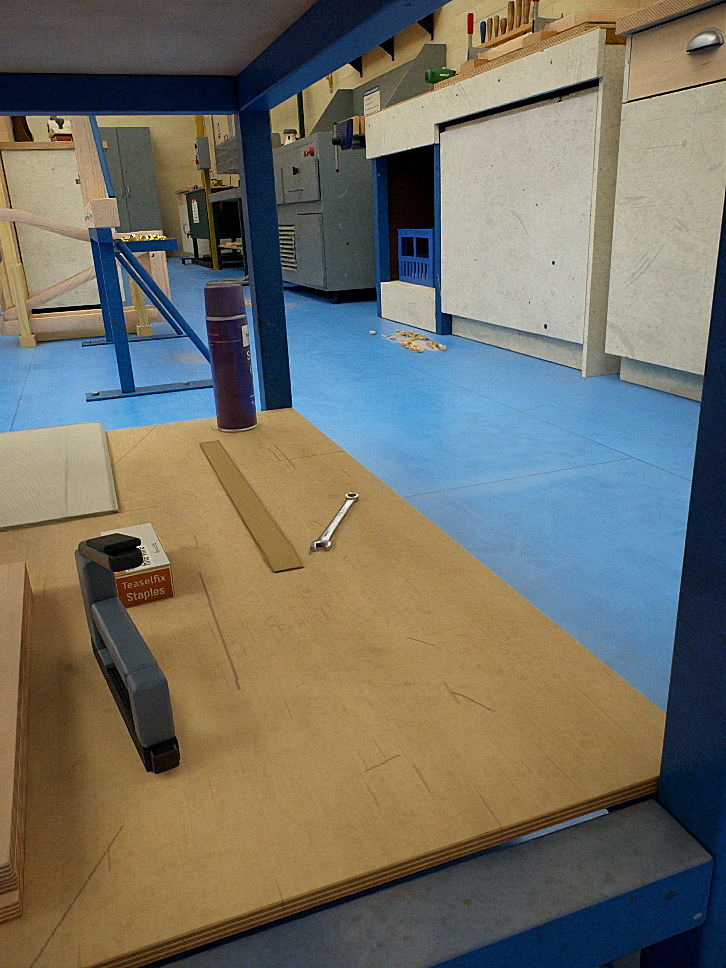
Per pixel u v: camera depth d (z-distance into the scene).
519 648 0.589
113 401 2.216
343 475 0.999
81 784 0.468
